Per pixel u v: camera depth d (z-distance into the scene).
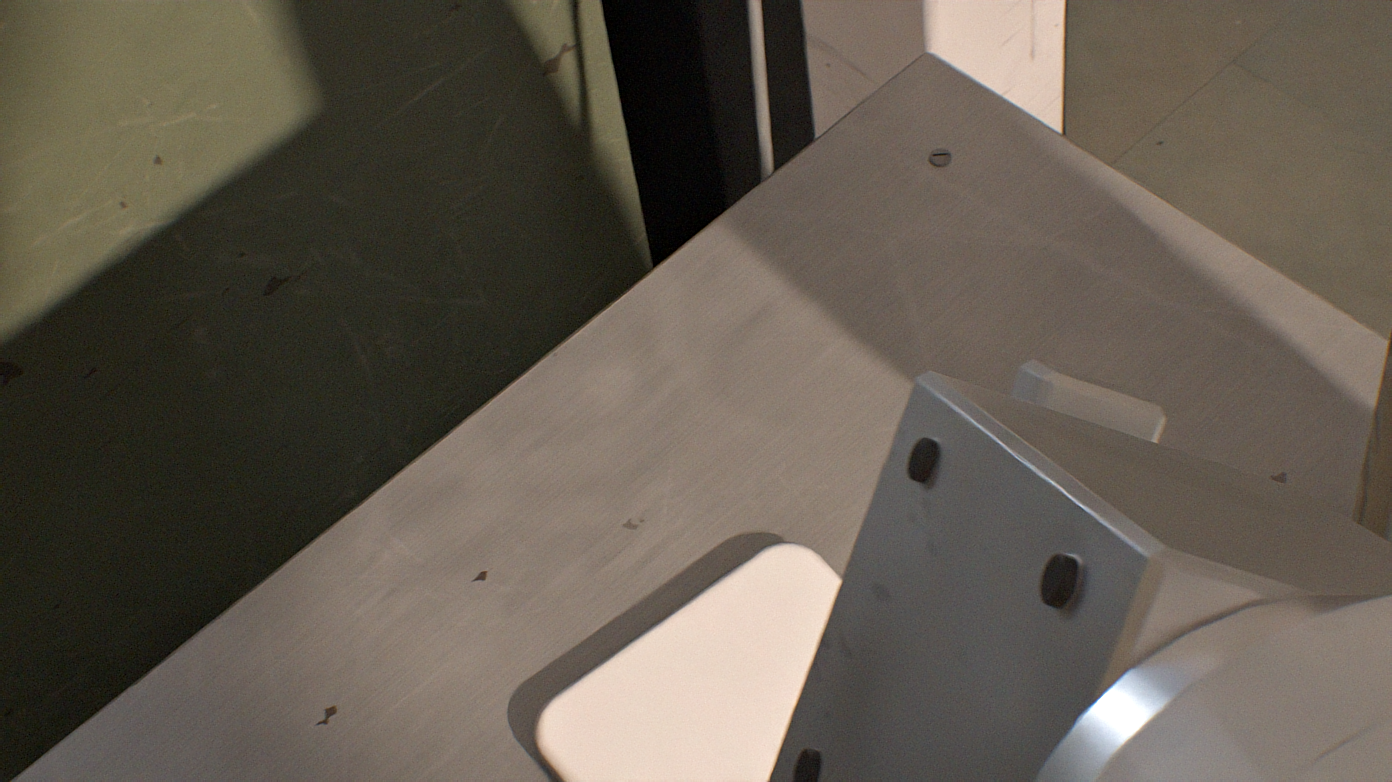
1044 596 0.255
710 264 0.804
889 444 0.750
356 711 0.715
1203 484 0.301
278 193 1.212
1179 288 0.773
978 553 0.281
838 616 0.322
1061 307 0.774
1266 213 1.759
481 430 0.773
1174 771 0.202
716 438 0.760
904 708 0.289
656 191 1.649
